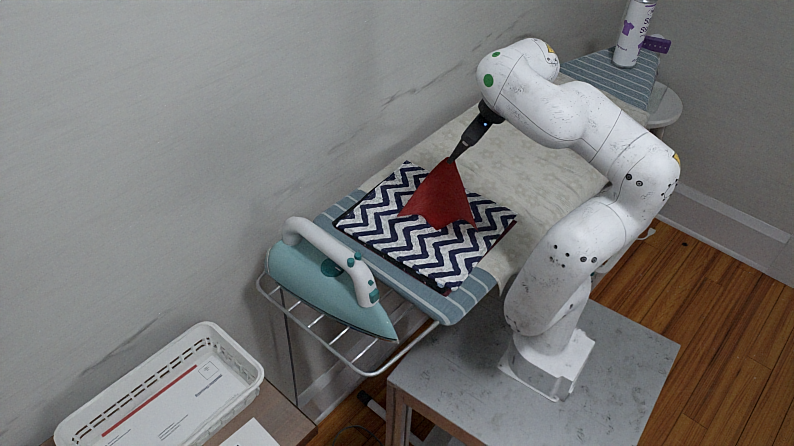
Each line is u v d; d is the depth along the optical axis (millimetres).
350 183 1351
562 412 1098
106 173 856
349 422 1843
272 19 948
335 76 1131
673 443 1822
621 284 2260
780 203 2154
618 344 1205
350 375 1861
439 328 1222
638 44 1588
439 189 1110
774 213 2189
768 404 1923
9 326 858
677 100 2075
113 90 801
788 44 1871
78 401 1037
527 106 773
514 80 778
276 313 1383
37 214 805
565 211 1239
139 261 985
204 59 887
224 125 981
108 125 821
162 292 1062
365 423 1842
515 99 783
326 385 1750
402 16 1197
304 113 1116
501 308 1261
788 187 2105
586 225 766
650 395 1127
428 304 1058
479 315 1247
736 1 1905
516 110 787
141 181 909
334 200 1336
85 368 1011
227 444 986
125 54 789
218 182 1034
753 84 2002
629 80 1600
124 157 865
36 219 808
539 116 765
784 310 2193
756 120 2057
